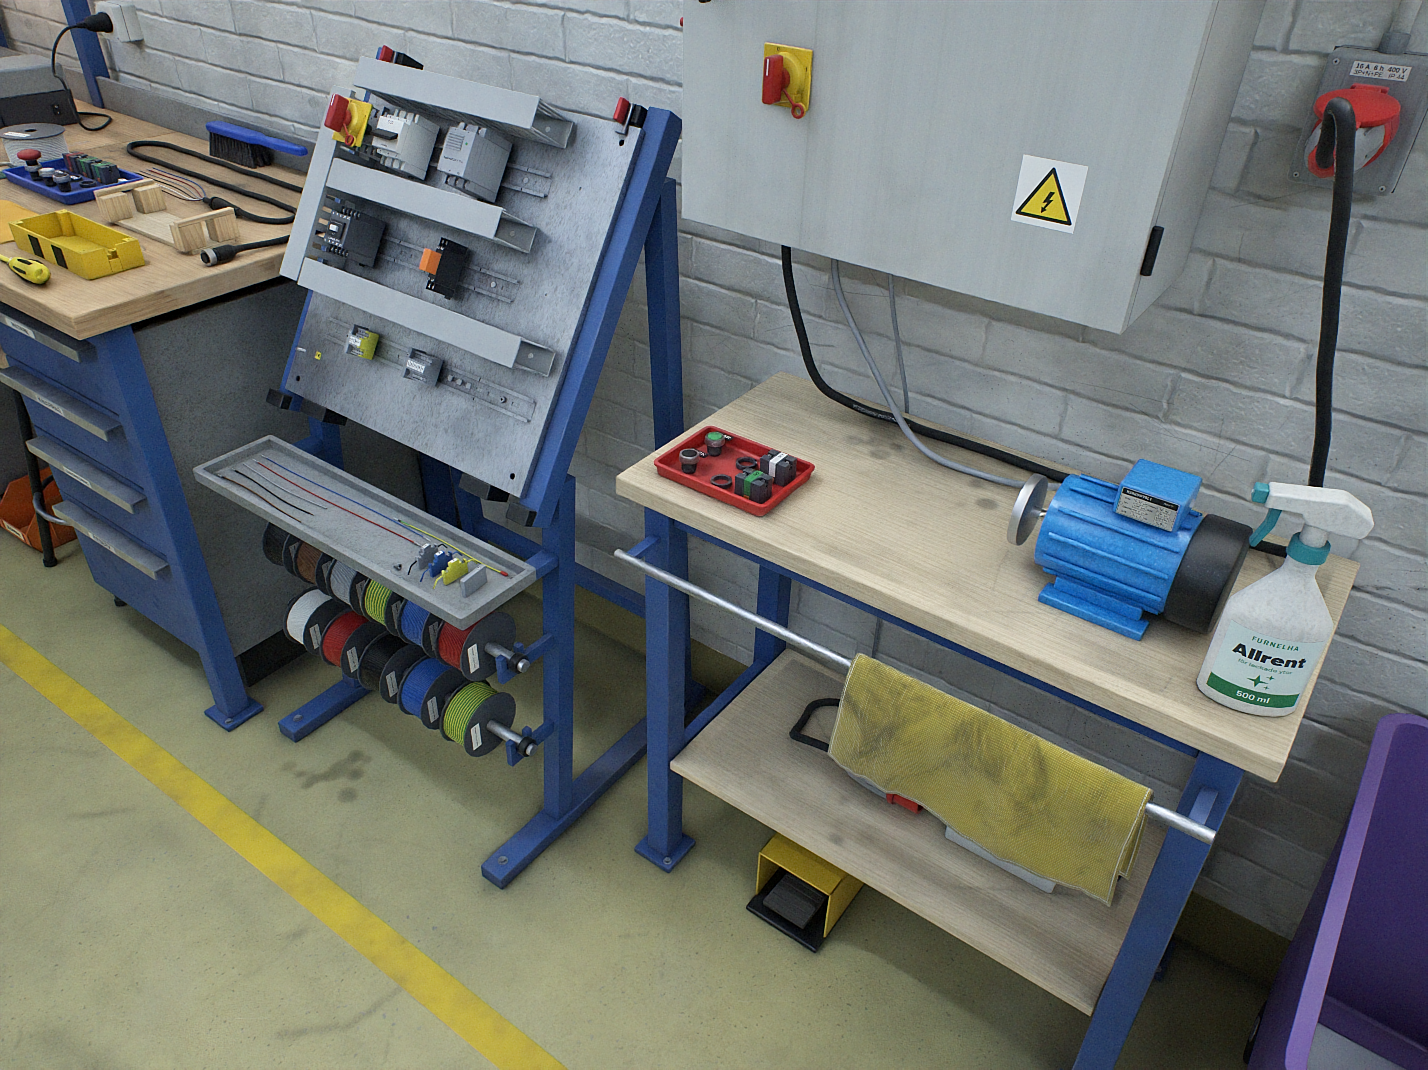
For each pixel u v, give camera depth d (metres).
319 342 1.767
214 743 2.096
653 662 1.640
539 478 1.544
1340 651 1.416
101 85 2.508
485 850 1.900
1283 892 1.641
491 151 1.548
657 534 1.495
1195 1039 1.652
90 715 2.150
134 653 2.305
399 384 1.673
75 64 2.637
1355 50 1.091
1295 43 1.147
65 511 2.135
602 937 1.763
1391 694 1.403
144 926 1.763
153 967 1.704
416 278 1.668
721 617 2.137
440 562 1.569
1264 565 1.318
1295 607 1.024
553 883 1.847
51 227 1.827
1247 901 1.689
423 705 1.788
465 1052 1.600
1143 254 1.102
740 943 1.760
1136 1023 1.669
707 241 1.728
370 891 1.825
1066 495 1.209
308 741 2.105
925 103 1.162
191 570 1.937
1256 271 1.267
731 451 1.506
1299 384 1.296
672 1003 1.671
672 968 1.720
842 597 1.350
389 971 1.704
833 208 1.287
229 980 1.688
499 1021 1.640
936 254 1.234
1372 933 1.513
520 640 2.370
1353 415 1.276
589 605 2.389
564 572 1.656
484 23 1.801
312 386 1.769
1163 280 1.228
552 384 1.526
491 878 1.835
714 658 2.208
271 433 2.033
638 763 2.079
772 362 1.761
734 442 1.510
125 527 2.052
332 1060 1.587
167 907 1.793
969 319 1.513
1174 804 1.686
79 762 2.049
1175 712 1.099
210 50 2.288
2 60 2.360
